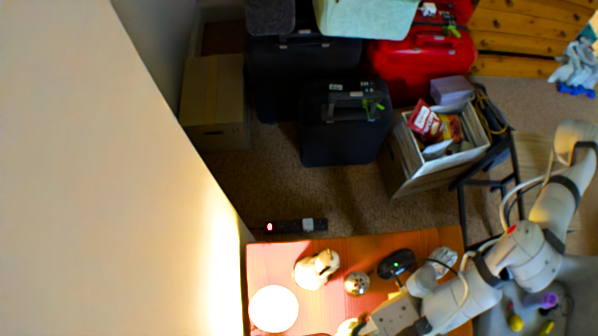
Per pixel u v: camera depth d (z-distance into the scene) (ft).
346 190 5.593
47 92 0.535
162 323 1.039
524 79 6.516
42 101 0.520
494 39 5.348
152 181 1.110
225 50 6.543
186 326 1.283
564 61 6.010
